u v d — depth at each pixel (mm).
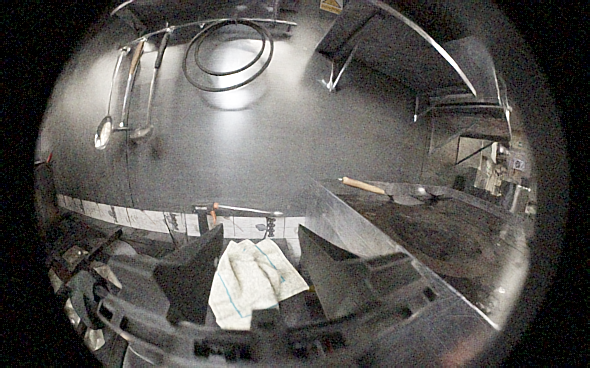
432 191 646
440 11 291
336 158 550
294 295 320
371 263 53
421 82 446
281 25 359
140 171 376
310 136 506
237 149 460
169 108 357
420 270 110
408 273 53
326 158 541
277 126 471
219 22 250
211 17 279
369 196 503
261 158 487
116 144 310
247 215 527
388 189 550
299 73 435
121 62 199
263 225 555
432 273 96
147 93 308
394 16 169
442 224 303
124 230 351
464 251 181
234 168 474
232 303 263
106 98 225
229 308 248
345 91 487
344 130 528
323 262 83
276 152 494
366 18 218
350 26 266
